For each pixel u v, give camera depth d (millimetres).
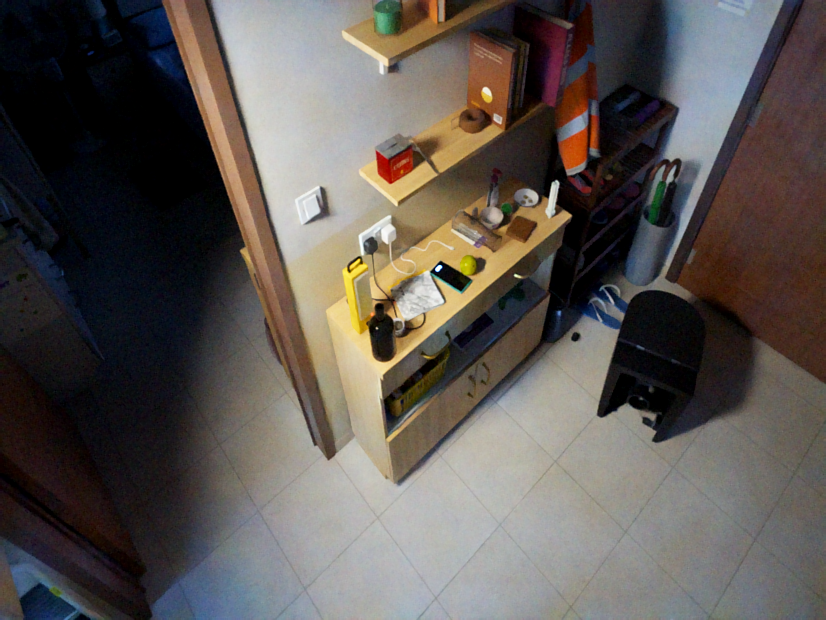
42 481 1661
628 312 2459
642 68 2666
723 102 2437
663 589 2151
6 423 1669
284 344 1994
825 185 2271
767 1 2124
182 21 1150
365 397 2049
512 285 2177
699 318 2428
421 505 2379
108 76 3940
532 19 1770
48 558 1588
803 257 2483
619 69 2594
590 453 2509
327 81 1435
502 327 2420
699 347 2332
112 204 3702
